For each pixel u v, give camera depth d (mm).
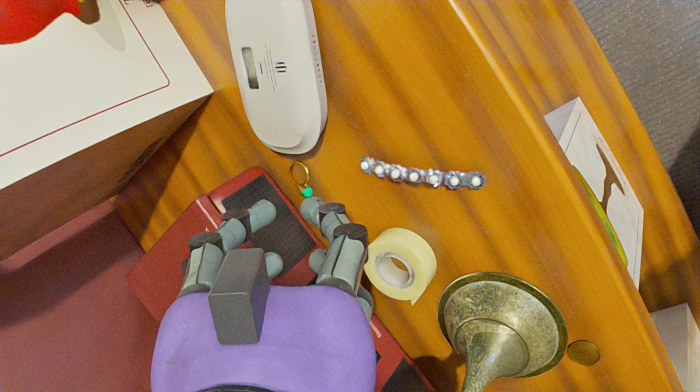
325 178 385
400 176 329
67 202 431
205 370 154
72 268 564
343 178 375
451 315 361
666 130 872
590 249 293
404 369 408
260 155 412
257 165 420
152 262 432
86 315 556
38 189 322
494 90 280
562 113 737
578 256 300
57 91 306
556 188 287
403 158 337
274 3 293
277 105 330
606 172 709
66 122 305
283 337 163
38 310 519
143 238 601
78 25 330
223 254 250
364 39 308
